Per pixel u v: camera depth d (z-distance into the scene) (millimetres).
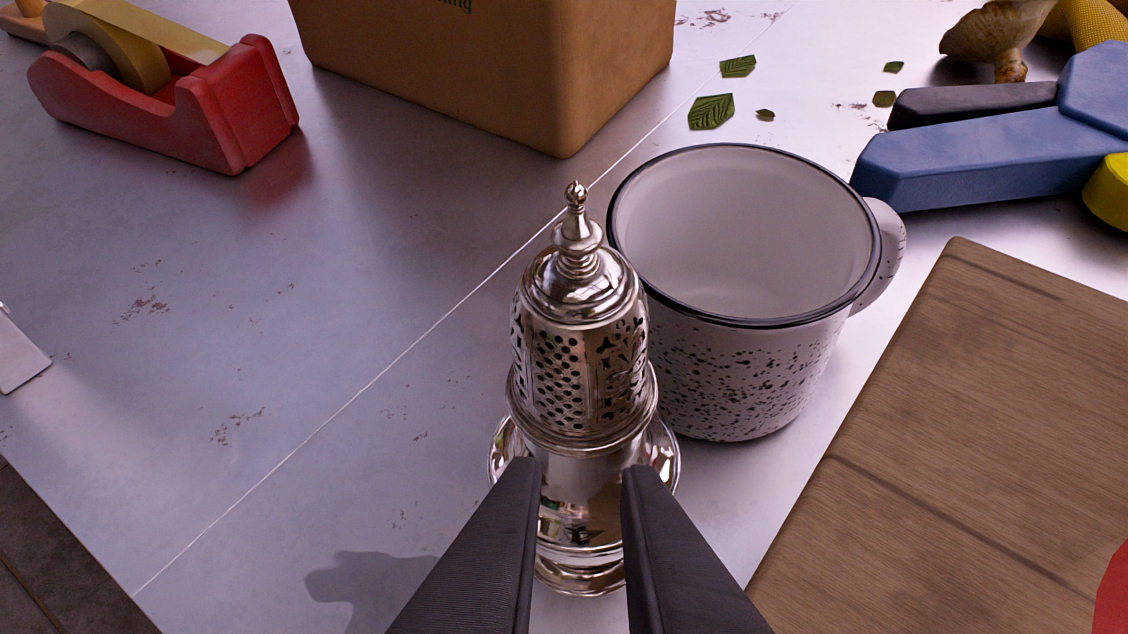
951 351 129
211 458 272
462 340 307
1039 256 331
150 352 307
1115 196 328
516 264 336
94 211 369
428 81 405
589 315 143
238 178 384
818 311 210
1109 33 419
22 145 409
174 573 243
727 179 272
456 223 356
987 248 146
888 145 340
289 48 474
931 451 116
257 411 286
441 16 365
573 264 143
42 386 296
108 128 402
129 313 322
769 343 219
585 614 231
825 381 288
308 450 273
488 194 370
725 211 284
